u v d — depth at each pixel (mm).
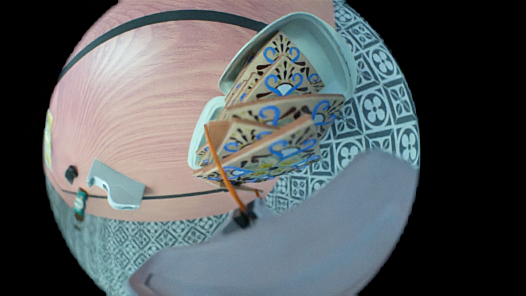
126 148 211
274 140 97
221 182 233
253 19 117
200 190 408
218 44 147
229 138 123
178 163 296
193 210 506
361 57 86
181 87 182
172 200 403
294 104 98
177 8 68
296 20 59
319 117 116
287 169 189
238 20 116
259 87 137
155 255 67
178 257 56
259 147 107
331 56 90
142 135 211
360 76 124
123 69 109
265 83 130
